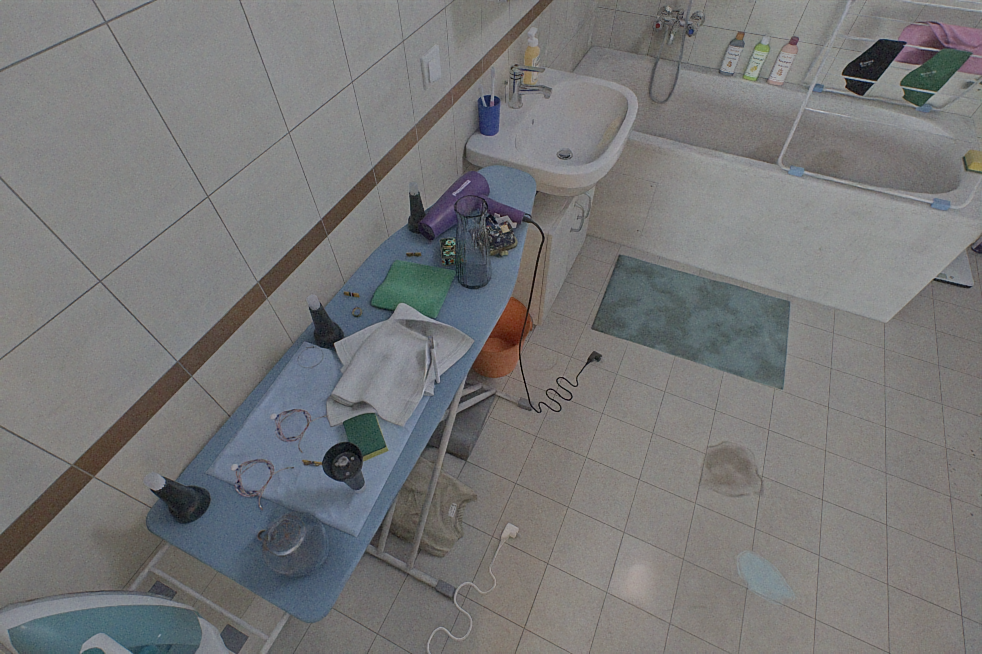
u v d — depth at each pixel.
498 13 1.489
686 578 1.591
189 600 1.091
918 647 1.483
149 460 0.859
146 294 0.748
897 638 1.496
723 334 2.155
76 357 0.685
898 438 1.878
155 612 0.646
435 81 1.266
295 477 0.852
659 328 2.180
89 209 0.637
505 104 1.707
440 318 1.059
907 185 2.214
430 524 1.640
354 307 1.078
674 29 2.230
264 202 0.898
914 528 1.684
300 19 0.836
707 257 2.341
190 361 0.865
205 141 0.752
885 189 1.848
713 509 1.721
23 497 0.686
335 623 1.520
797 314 2.235
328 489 0.839
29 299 0.610
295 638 1.497
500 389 2.007
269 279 0.975
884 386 2.012
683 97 2.491
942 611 1.539
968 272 2.350
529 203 1.286
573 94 1.840
